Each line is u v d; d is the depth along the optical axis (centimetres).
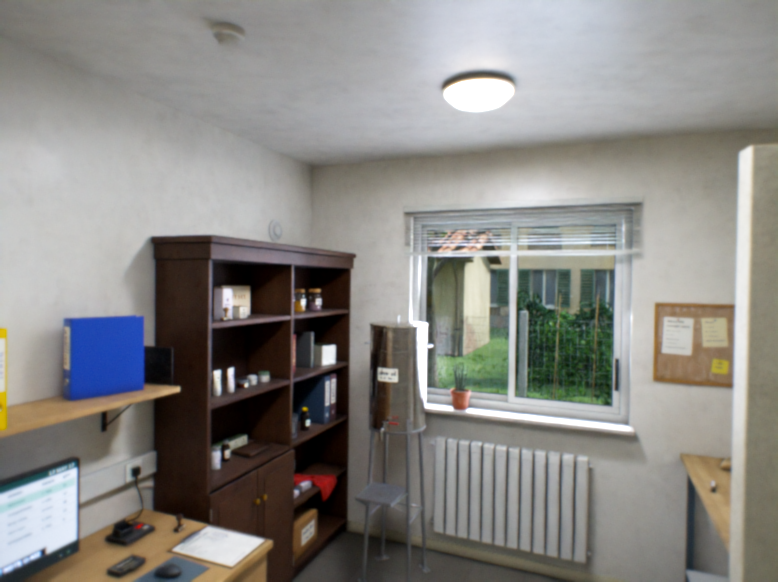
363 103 243.0
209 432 233.2
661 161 291.4
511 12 159.6
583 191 307.5
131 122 231.1
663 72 202.8
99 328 200.1
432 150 327.6
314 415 344.2
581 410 313.5
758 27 166.6
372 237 361.3
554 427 314.9
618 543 301.5
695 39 175.3
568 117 259.0
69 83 203.6
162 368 224.7
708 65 195.7
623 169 299.0
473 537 323.7
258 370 303.9
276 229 334.3
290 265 294.8
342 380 366.9
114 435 225.9
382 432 288.1
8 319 184.0
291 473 294.4
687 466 266.2
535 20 164.2
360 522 366.5
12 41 183.5
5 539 161.6
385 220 357.4
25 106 188.1
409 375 295.5
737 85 214.8
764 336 73.9
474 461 322.9
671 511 290.7
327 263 329.6
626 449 299.4
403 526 353.8
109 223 221.6
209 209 279.0
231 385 259.8
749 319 74.3
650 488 294.7
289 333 295.4
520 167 321.6
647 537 295.5
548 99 234.2
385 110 252.5
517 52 187.1
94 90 213.8
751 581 74.5
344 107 249.0
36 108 191.8
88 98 211.3
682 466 288.4
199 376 233.3
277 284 298.3
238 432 302.0
